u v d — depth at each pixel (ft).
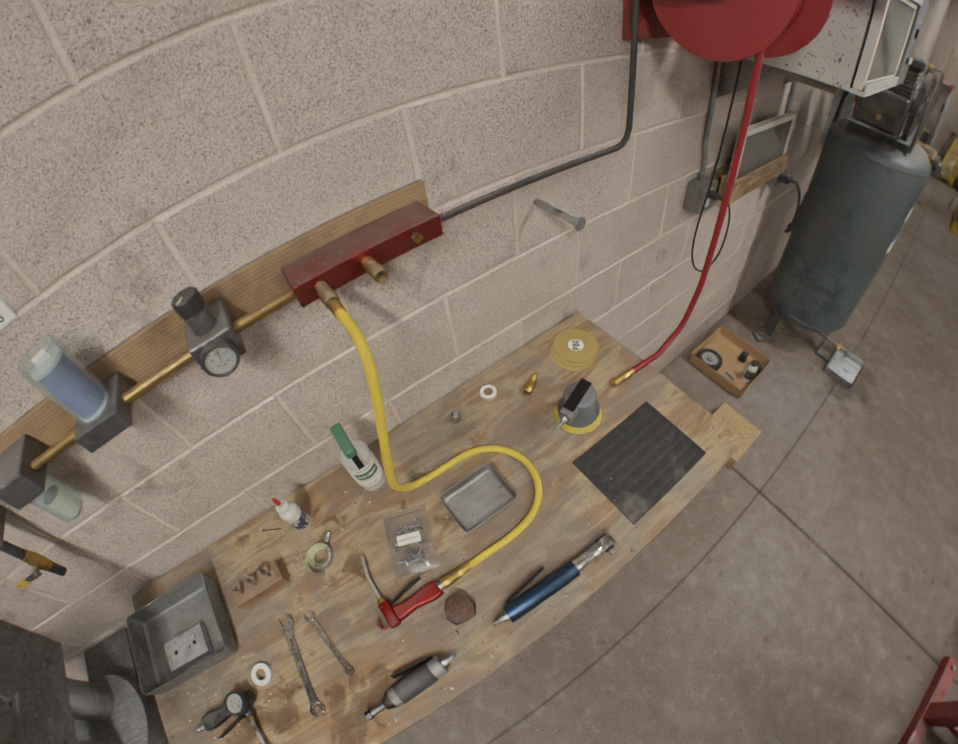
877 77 2.174
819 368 6.531
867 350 6.605
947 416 5.351
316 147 1.768
